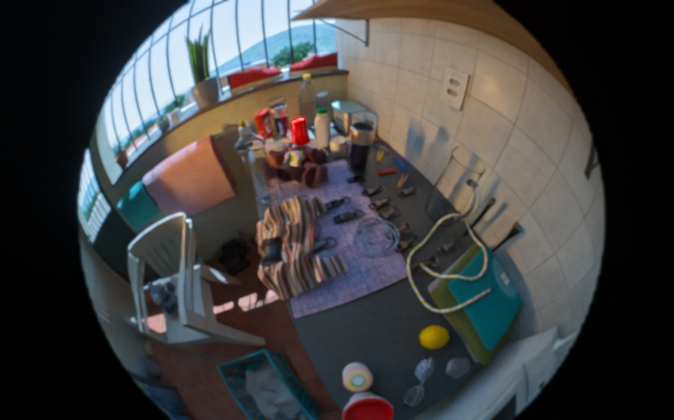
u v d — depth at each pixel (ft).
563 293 0.471
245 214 3.855
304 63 2.103
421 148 1.940
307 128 2.363
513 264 1.174
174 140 1.848
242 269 4.156
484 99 0.929
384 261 1.418
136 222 1.849
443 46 0.915
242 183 3.246
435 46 0.986
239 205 3.587
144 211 1.901
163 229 2.003
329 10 0.912
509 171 1.016
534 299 0.877
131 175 1.510
